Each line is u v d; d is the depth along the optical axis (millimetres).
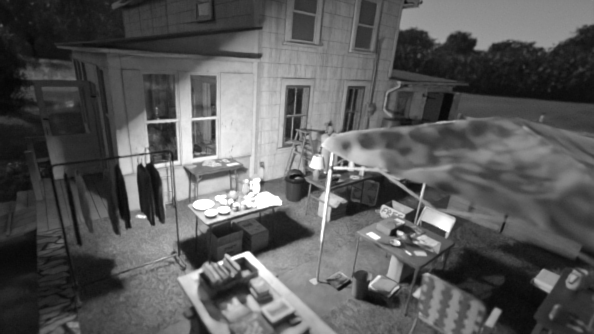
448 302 2607
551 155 2349
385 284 3888
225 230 4460
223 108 5770
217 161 5885
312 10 6362
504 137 2758
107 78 4522
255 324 2269
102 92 5321
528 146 2543
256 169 6786
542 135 2778
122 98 4662
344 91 7756
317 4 6341
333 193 6107
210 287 2645
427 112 10523
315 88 7133
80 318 3133
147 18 10434
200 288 2645
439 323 2775
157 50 4748
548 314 2637
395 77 9311
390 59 8573
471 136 2865
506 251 4871
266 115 6497
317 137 7708
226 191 6309
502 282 4138
